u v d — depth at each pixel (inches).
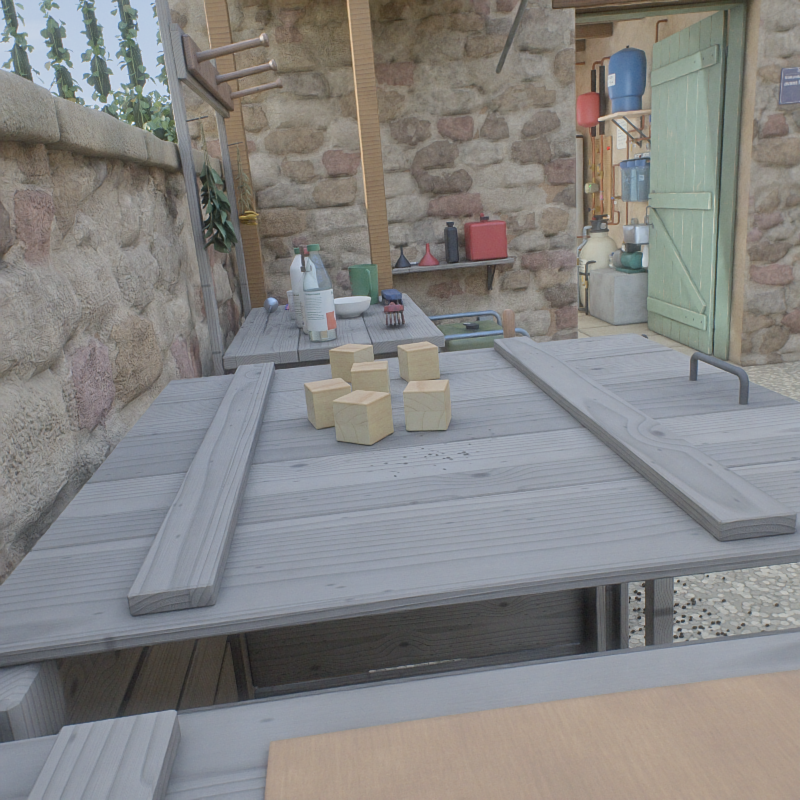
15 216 37.86
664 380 39.48
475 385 41.71
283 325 96.05
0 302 34.20
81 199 49.26
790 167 165.92
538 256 164.93
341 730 15.71
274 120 151.83
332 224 157.89
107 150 49.43
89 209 51.77
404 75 152.07
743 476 26.64
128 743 14.90
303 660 55.68
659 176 207.55
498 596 21.01
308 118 152.14
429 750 14.73
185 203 85.43
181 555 22.67
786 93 160.27
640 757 14.15
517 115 156.65
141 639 20.21
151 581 21.25
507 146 158.36
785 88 159.97
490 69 153.57
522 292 167.49
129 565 23.89
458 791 13.70
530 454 30.47
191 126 150.36
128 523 27.13
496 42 151.95
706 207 180.80
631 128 242.42
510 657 57.78
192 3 145.14
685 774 13.69
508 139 157.78
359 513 26.23
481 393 40.01
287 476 30.35
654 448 28.04
